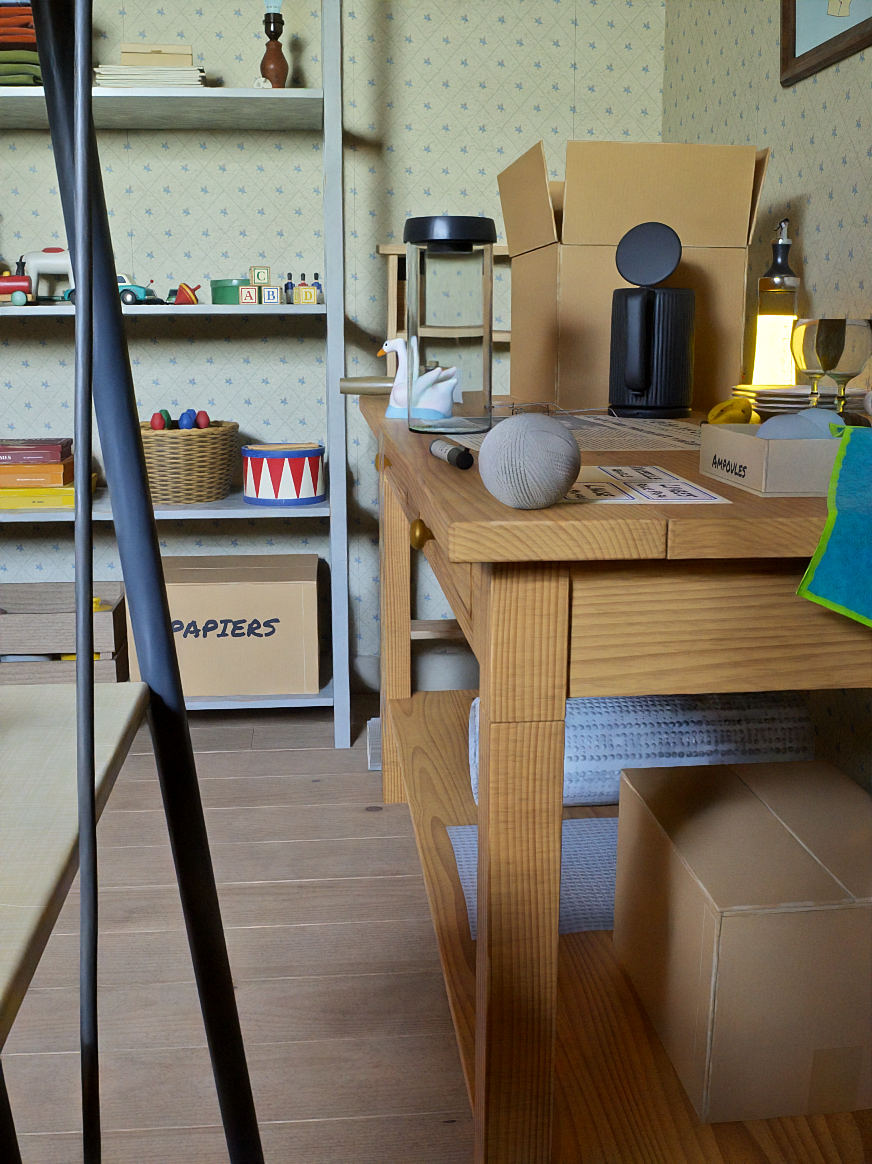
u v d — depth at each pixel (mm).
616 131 2785
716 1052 1025
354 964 1724
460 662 3024
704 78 2479
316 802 2322
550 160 2784
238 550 2916
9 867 415
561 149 2781
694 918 1056
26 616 2515
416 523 1181
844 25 1804
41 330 2750
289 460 2506
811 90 1948
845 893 1015
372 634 3000
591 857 1584
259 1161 743
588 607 832
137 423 605
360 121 2720
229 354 2808
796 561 841
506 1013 891
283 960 1734
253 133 2701
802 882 1037
